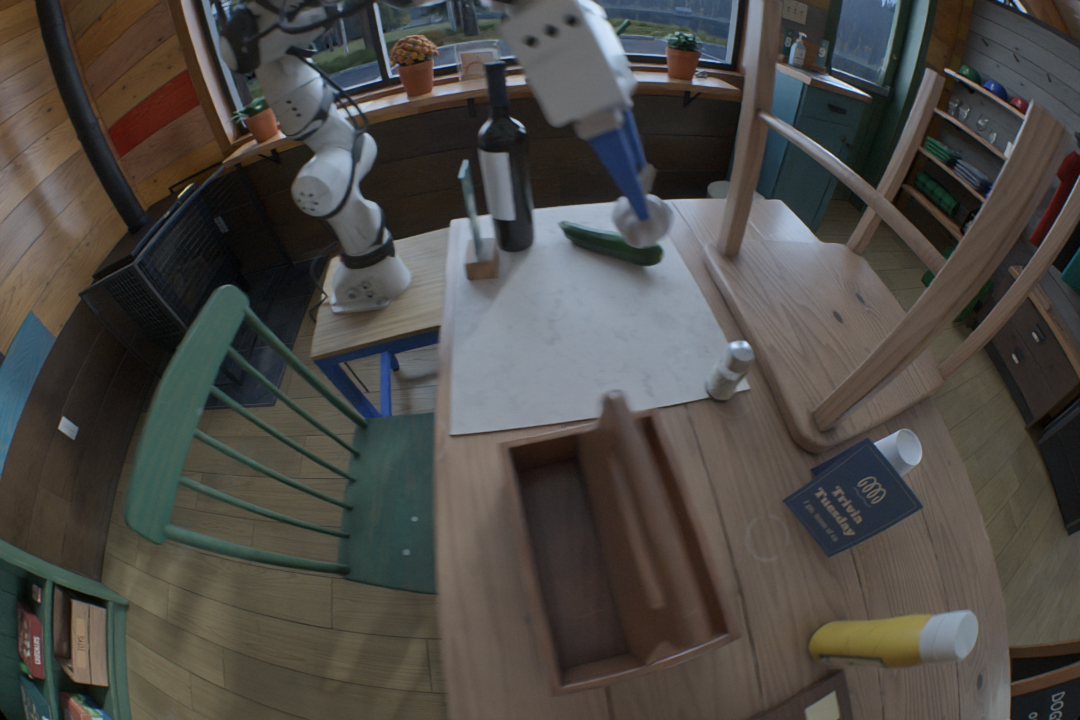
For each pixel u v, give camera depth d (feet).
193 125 3.745
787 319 1.607
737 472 1.252
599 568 1.055
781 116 4.147
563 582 1.032
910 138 1.253
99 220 3.201
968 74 2.736
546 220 2.344
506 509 1.234
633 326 1.738
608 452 0.734
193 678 1.678
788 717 0.574
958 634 0.258
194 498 3.319
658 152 5.771
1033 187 0.243
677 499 1.012
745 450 1.305
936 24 2.723
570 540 1.125
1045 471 2.043
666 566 0.445
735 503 1.175
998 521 2.087
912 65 3.764
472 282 1.993
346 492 2.177
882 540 0.941
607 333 1.719
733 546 1.072
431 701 2.164
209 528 3.087
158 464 0.892
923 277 5.254
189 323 4.163
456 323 1.807
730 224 1.772
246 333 5.246
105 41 1.674
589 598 0.991
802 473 1.205
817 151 1.009
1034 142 0.200
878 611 0.756
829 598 0.860
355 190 2.086
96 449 2.906
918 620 0.412
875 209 0.813
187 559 2.742
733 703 0.689
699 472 1.272
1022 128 0.219
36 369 1.862
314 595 2.778
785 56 3.944
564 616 0.956
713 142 5.635
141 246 3.075
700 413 1.431
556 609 0.973
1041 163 0.200
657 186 6.320
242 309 1.559
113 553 2.407
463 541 1.159
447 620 0.971
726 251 1.896
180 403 1.084
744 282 1.784
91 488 2.563
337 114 1.832
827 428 1.187
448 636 0.933
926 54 3.373
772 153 4.633
